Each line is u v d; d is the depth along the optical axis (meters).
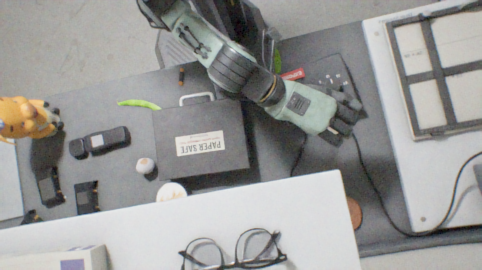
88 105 0.996
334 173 0.421
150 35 1.900
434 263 0.665
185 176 0.859
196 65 0.951
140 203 0.941
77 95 1.005
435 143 0.804
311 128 0.607
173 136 0.874
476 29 0.798
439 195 0.792
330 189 0.420
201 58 0.593
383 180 0.840
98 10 1.972
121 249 0.459
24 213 0.994
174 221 0.450
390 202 0.832
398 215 0.826
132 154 0.958
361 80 0.871
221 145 0.850
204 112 0.866
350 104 0.641
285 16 1.779
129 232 0.459
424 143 0.808
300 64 0.902
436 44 0.810
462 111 0.786
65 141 0.998
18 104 0.850
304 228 0.421
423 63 0.811
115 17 1.948
